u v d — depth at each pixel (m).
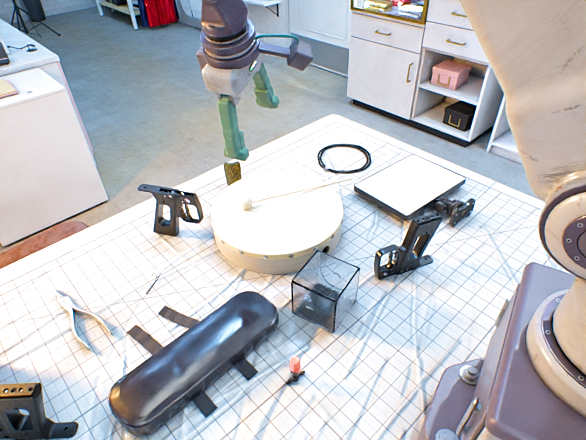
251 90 3.729
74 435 0.515
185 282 0.710
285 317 0.646
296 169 0.974
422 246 0.690
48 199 2.218
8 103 1.888
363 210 0.847
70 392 0.560
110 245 0.789
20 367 0.592
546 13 0.226
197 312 0.659
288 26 4.147
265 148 1.055
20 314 0.667
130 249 0.778
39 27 5.724
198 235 0.803
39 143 2.057
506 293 0.668
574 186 0.255
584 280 0.284
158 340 0.621
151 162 2.819
